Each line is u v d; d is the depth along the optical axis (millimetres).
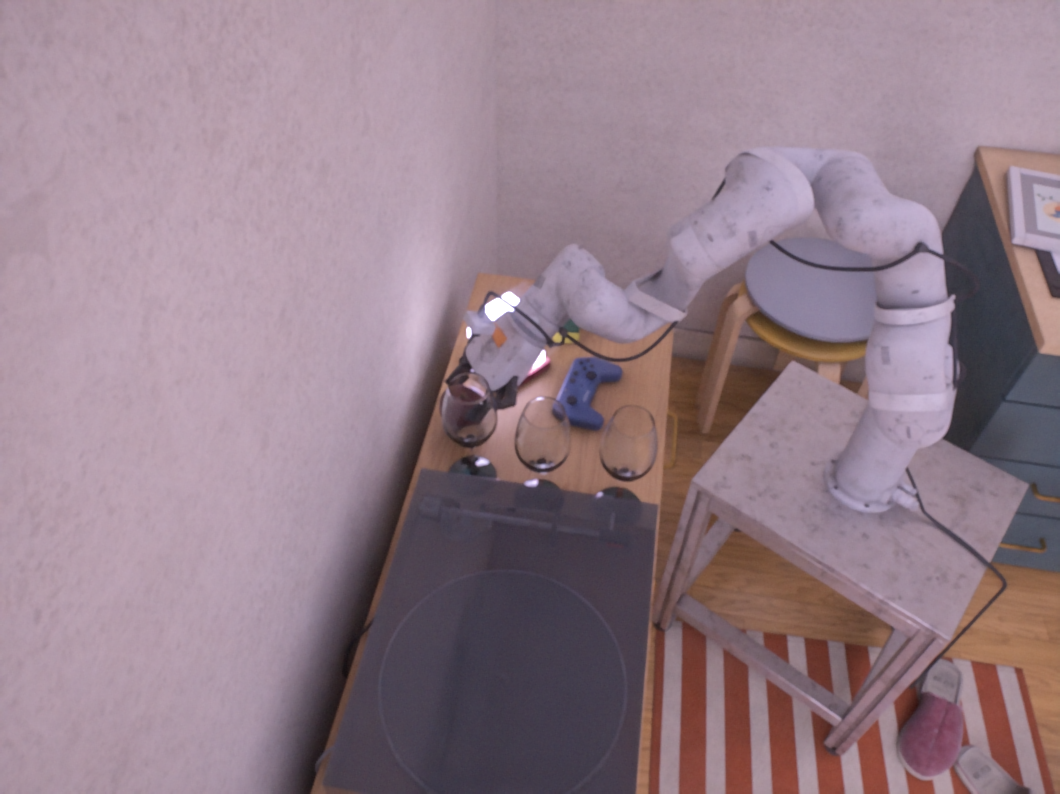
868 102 1725
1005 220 1577
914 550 1324
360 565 1279
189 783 784
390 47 1066
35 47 456
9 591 498
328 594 1136
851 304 1758
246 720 904
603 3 1665
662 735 1653
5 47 435
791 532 1340
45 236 485
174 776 751
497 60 1791
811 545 1325
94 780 620
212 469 739
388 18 1042
